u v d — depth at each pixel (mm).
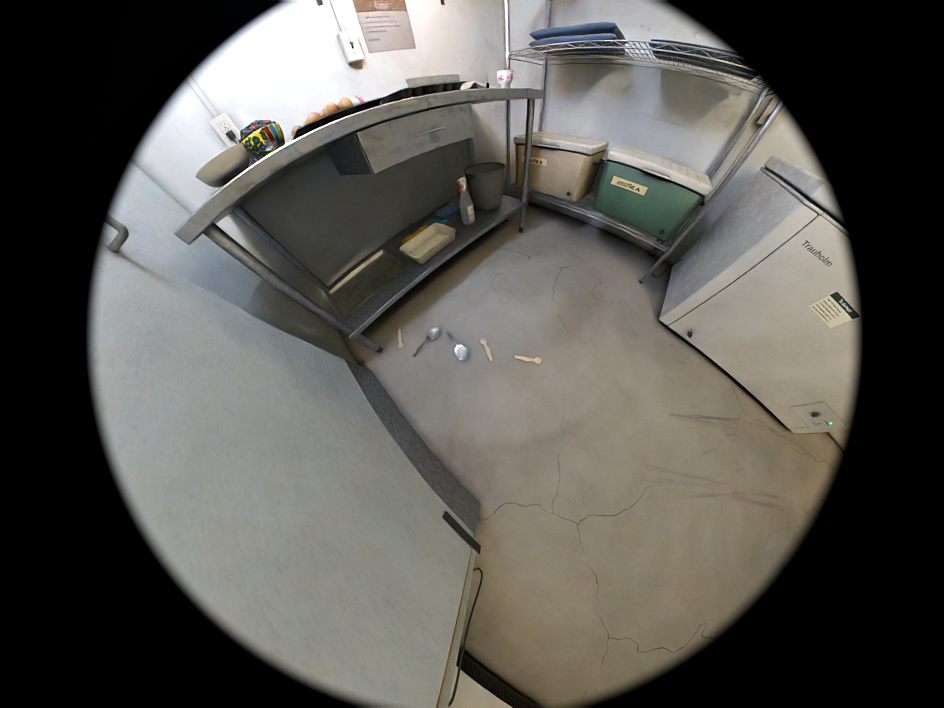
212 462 106
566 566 421
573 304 944
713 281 461
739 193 394
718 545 283
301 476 204
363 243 993
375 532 220
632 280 970
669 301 757
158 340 103
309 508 173
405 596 146
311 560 117
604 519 481
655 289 916
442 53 473
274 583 70
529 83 713
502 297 1028
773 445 365
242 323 299
